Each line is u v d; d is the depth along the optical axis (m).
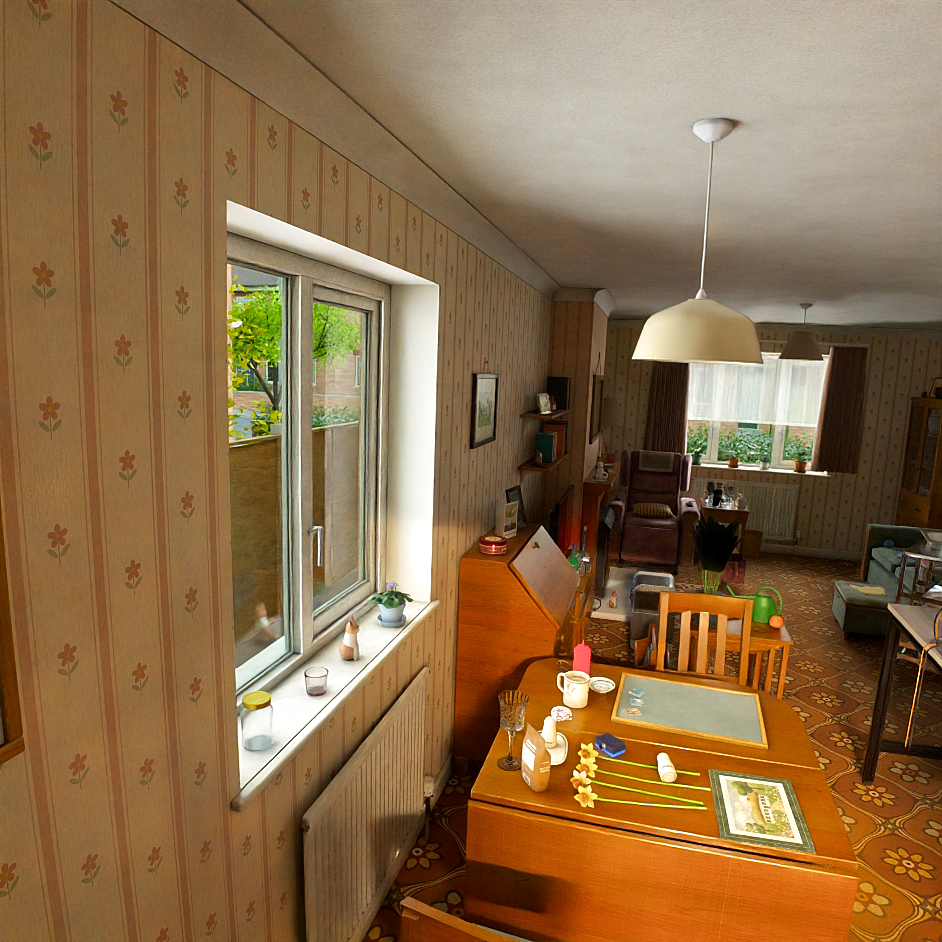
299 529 1.865
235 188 1.170
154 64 0.951
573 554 3.920
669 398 6.885
